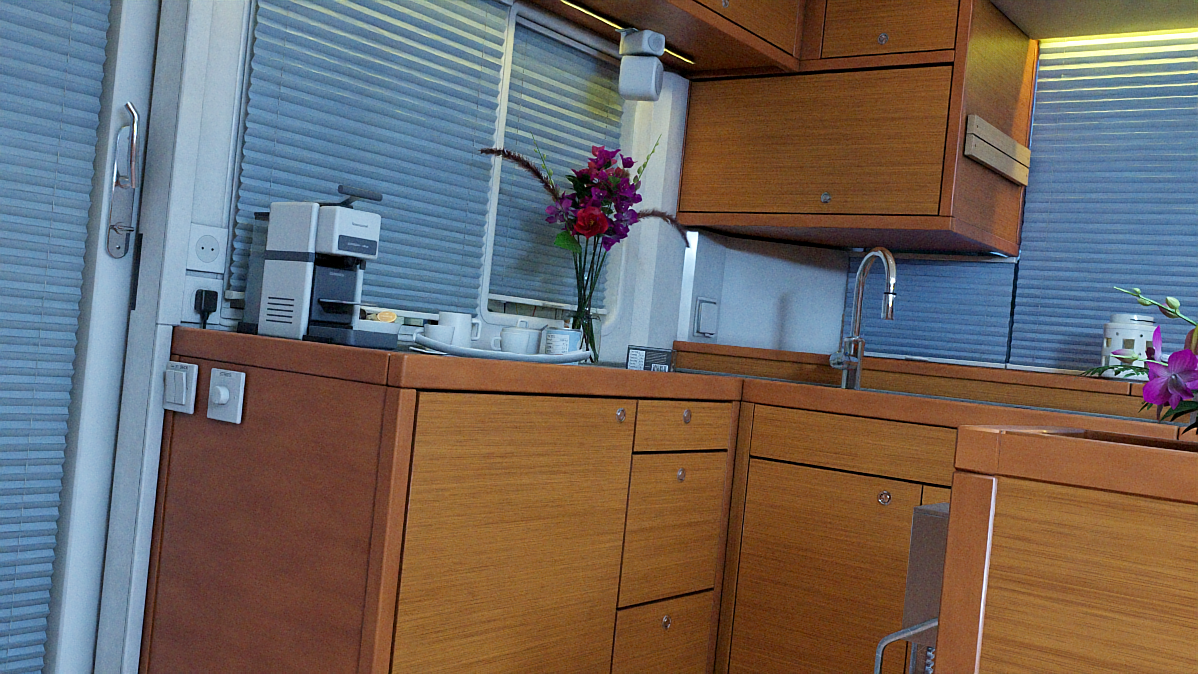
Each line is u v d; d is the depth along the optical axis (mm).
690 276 3394
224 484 1979
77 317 2106
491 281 2814
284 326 2025
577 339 2440
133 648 2068
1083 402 2704
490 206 2744
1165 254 3070
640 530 2282
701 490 2457
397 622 1766
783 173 3142
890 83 2976
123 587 2073
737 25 2872
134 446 2081
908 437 2331
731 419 2537
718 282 3509
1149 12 2918
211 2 2094
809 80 3113
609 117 3147
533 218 2918
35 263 2017
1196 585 986
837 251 3612
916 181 2919
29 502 2038
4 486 2006
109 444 2123
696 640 2488
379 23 2399
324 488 1829
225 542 1967
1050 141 3264
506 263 2850
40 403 2044
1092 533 1037
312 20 2267
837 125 3057
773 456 2506
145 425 2067
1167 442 1289
